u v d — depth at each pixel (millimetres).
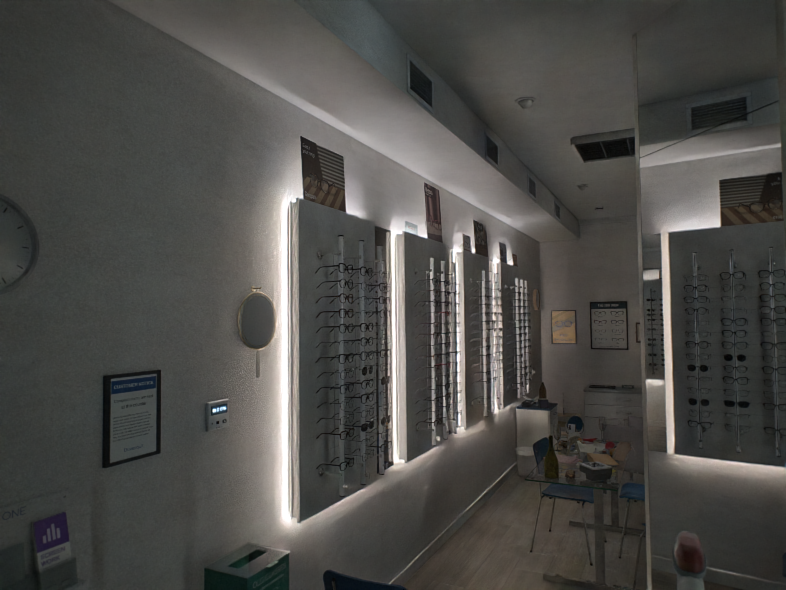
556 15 2593
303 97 2829
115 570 1920
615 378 7881
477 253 5393
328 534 3102
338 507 3201
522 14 2582
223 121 2450
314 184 2933
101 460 1884
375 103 2918
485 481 5699
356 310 3266
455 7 2517
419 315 4086
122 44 2001
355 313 3080
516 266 6735
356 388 3242
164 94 2164
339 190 3158
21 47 1685
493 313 5215
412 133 3399
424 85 3029
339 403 2780
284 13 2049
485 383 5045
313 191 2919
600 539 3793
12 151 1654
